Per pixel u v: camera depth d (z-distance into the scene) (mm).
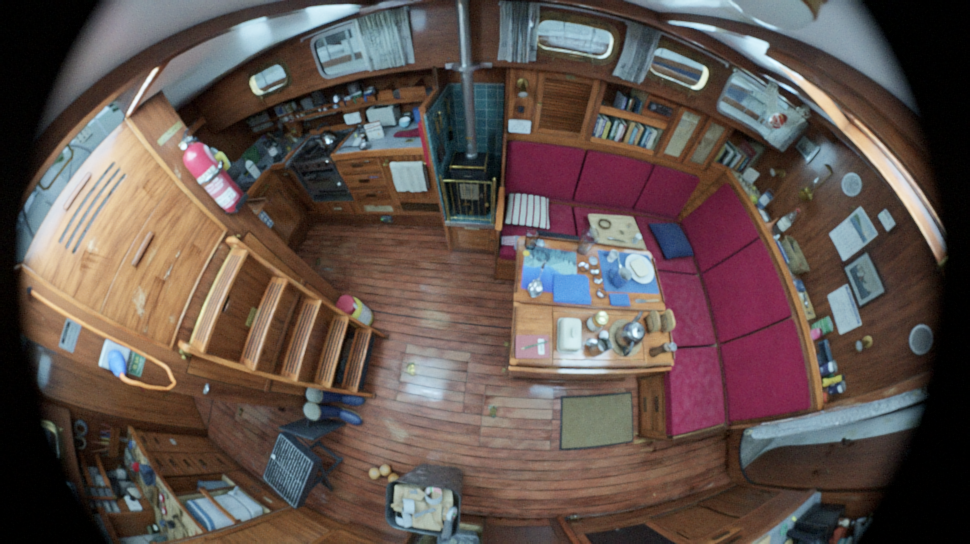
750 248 1048
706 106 890
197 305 559
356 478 1194
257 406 1382
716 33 369
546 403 1497
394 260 2134
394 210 2151
